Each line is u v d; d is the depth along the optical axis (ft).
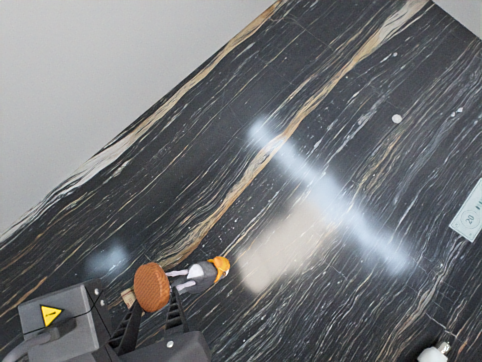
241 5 2.310
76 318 0.548
